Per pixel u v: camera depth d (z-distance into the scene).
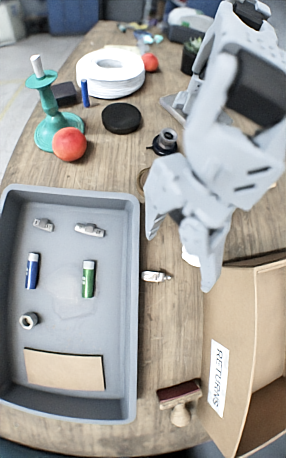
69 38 2.388
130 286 0.161
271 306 0.193
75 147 0.234
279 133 0.065
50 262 0.192
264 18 0.100
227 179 0.087
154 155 0.298
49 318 0.158
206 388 0.116
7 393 0.070
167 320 0.182
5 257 0.167
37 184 0.242
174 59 0.506
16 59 1.926
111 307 0.179
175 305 0.193
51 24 2.125
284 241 0.256
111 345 0.154
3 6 1.509
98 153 0.284
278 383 0.107
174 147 0.295
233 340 0.117
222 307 0.154
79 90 0.356
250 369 0.079
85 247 0.210
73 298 0.177
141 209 0.250
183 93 0.345
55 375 0.115
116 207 0.229
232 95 0.067
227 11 0.087
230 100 0.070
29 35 2.474
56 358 0.129
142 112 0.345
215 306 0.167
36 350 0.129
